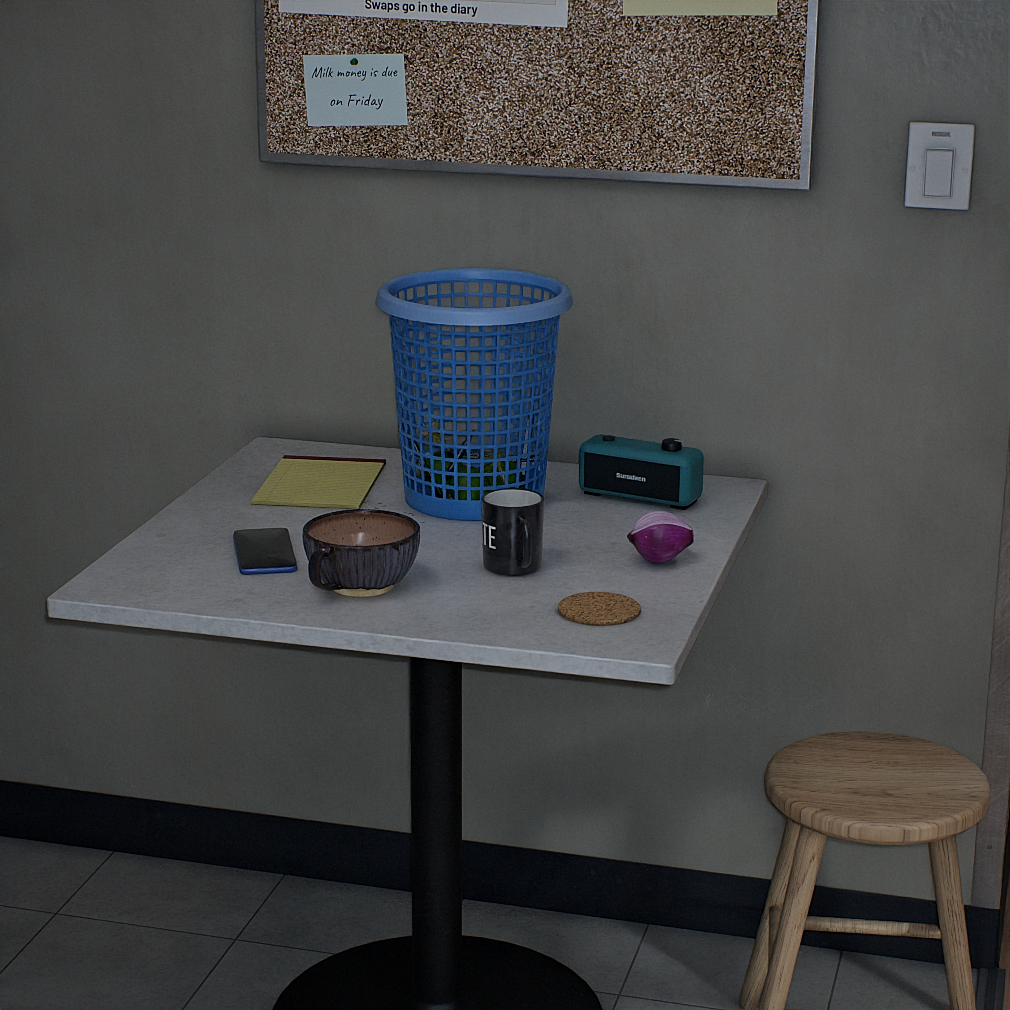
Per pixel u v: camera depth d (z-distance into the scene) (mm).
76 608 2690
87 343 3394
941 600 3163
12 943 3371
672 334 3147
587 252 3143
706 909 3409
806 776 2910
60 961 3321
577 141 3075
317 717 3489
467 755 3440
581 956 3344
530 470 3121
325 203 3223
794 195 3041
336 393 3311
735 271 3095
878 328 3067
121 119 3266
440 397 2926
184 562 2823
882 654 3212
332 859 3557
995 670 3173
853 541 3171
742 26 2968
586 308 3168
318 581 2656
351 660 3442
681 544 2804
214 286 3309
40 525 3514
